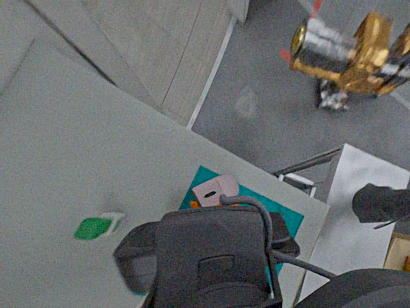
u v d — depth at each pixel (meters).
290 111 1.382
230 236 0.090
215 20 1.185
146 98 0.549
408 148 1.789
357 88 1.331
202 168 0.386
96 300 0.348
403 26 1.640
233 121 1.248
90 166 0.332
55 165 0.321
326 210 0.500
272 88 1.325
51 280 0.330
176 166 0.371
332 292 0.067
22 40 0.310
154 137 0.356
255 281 0.100
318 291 0.075
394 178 0.695
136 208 0.354
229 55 1.218
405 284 0.059
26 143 0.312
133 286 0.147
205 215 0.087
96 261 0.343
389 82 1.324
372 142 1.656
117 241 0.349
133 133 0.346
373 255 0.688
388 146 1.716
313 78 1.425
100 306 0.351
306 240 0.485
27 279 0.323
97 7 1.026
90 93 0.328
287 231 0.193
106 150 0.336
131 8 1.062
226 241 0.089
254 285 0.100
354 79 1.236
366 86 1.326
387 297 0.057
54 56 0.318
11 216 0.313
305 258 0.488
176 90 1.131
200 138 0.382
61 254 0.330
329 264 0.627
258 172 0.429
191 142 0.377
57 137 0.320
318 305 0.063
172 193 0.372
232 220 0.090
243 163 0.416
